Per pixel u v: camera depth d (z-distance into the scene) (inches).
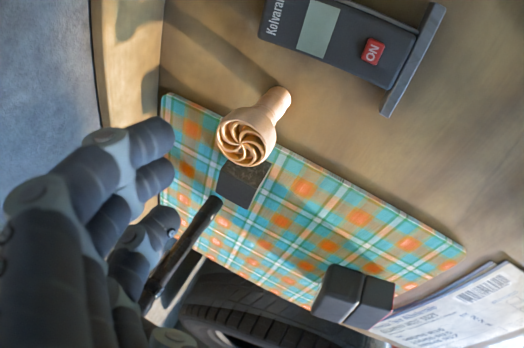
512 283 5.81
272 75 5.74
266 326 18.21
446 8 3.35
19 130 4.09
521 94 3.41
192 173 8.99
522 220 4.72
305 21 4.19
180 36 6.03
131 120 6.94
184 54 6.33
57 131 5.13
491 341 8.23
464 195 5.27
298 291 11.28
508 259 5.55
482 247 5.81
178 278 30.07
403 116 4.97
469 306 7.34
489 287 6.38
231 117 4.32
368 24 3.78
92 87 5.56
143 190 2.87
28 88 3.89
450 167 5.08
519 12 2.65
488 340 8.27
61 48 4.16
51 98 4.55
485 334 7.95
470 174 4.91
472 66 3.69
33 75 3.86
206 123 7.27
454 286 7.12
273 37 4.64
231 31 5.45
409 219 6.27
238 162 4.87
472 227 5.64
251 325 18.48
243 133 4.37
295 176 7.10
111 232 2.35
